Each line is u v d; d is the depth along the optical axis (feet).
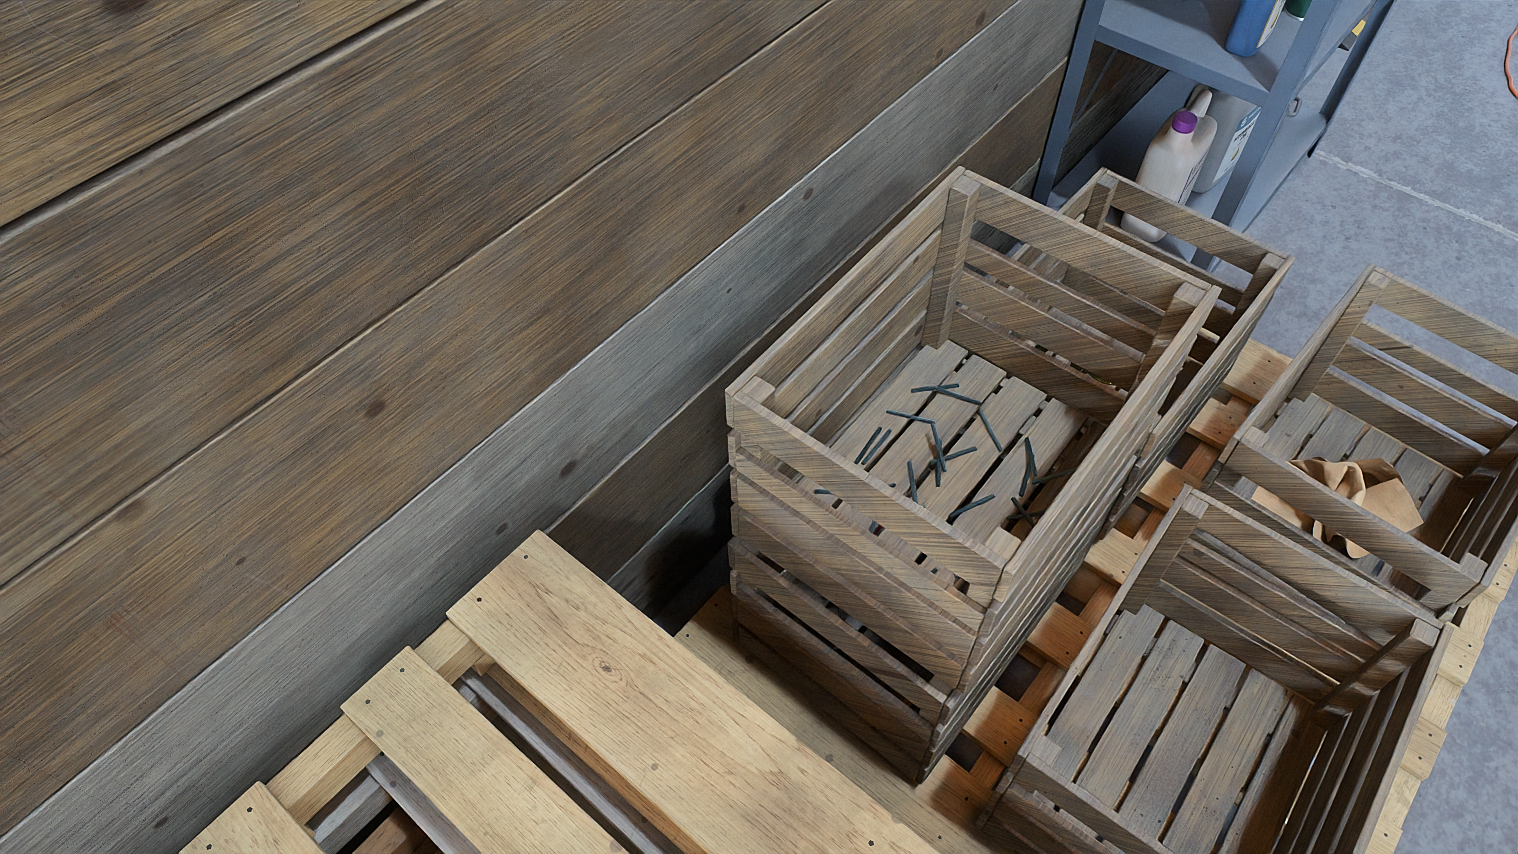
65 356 2.271
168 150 2.213
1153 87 8.311
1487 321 5.208
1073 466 4.597
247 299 2.569
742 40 3.637
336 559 3.385
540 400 3.839
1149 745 5.403
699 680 3.501
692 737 3.382
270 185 2.451
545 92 3.008
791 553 4.140
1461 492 5.765
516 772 3.318
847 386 4.524
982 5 5.064
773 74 3.920
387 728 3.410
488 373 3.502
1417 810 5.192
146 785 3.235
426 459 3.481
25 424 2.280
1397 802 4.878
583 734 3.392
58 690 2.755
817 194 4.738
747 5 3.554
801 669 4.874
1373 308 7.269
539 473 4.103
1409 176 8.118
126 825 3.259
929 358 4.986
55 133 2.021
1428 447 5.866
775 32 3.772
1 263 2.062
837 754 4.982
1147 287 4.058
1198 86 8.224
